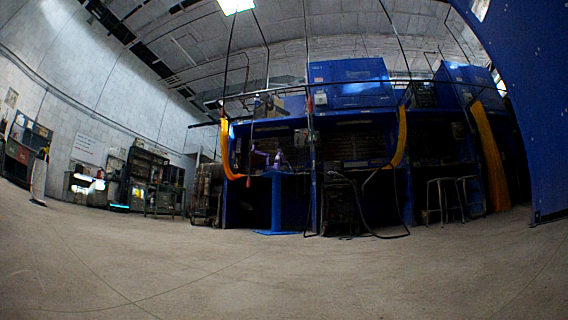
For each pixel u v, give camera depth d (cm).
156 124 628.6
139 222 233.2
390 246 121.7
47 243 31.7
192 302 42.0
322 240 181.9
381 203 337.2
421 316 29.3
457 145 279.6
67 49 214.3
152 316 29.1
